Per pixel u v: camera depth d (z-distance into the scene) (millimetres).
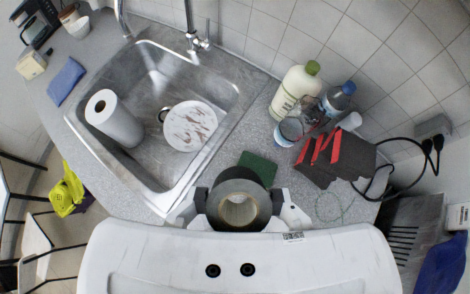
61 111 461
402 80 280
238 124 495
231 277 78
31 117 888
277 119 499
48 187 1146
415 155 393
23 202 979
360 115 455
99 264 73
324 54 378
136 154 615
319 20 310
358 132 514
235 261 86
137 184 424
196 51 547
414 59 222
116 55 537
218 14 447
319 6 281
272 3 336
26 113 820
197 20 509
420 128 309
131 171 448
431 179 401
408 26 184
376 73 320
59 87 473
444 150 295
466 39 89
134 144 605
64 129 444
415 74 243
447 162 304
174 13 524
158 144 633
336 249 86
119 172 427
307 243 92
